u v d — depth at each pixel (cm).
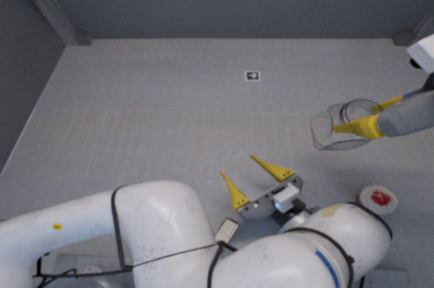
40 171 60.5
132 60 78.6
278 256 18.0
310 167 58.4
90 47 82.5
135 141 63.7
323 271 17.5
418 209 52.7
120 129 65.7
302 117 65.5
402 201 53.7
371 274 46.2
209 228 24.7
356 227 26.0
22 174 60.3
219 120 66.0
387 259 48.2
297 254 18.1
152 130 65.2
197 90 71.4
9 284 25.0
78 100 71.3
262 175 57.9
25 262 27.0
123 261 22.3
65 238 25.7
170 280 20.2
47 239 25.2
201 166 59.6
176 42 82.1
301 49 78.3
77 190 57.7
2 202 56.9
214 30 79.3
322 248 21.5
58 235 25.1
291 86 70.9
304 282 16.6
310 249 19.1
